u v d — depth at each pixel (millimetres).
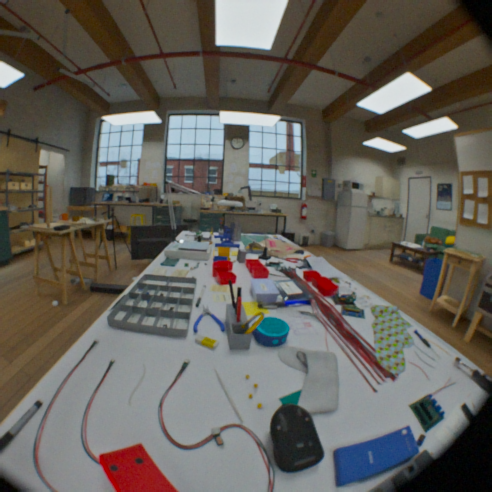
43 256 2598
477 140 578
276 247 1223
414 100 2203
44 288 1652
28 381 543
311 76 2935
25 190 2438
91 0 1061
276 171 4711
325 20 1274
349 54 1965
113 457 75
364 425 112
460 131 1578
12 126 2190
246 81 3545
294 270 835
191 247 988
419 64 1115
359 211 3807
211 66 2692
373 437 81
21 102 2223
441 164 2412
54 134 3410
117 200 4365
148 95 3695
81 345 304
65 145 3872
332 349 316
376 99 1892
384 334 307
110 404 186
